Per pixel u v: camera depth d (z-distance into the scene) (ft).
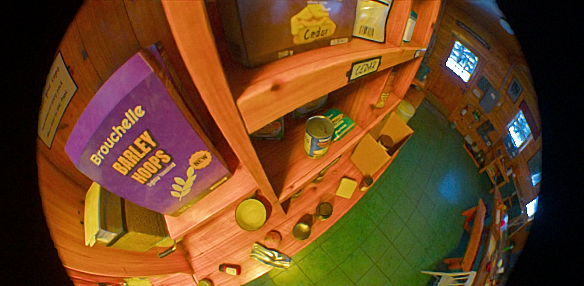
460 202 3.937
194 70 0.212
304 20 0.381
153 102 0.356
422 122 7.057
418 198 4.628
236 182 0.998
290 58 0.466
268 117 0.448
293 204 2.216
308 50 0.504
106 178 0.287
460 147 5.818
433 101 7.967
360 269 3.546
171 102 0.415
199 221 0.836
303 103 0.504
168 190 0.643
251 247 1.855
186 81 0.872
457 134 6.478
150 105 0.352
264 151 1.501
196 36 0.168
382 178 5.326
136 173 0.429
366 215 4.601
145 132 0.388
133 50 0.405
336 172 2.459
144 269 0.716
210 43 0.194
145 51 0.257
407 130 2.006
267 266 1.695
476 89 3.630
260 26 0.324
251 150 0.505
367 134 1.727
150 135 0.413
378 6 0.453
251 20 0.294
